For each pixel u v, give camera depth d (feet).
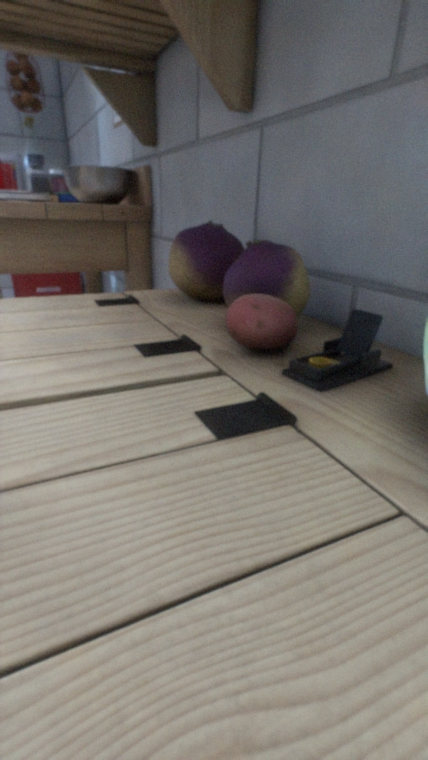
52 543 0.588
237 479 0.737
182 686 0.419
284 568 0.557
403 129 1.336
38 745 0.373
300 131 1.781
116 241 3.829
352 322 1.256
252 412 0.968
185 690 0.415
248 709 0.402
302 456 0.812
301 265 1.515
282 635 0.471
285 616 0.492
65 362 1.259
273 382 1.157
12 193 3.359
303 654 0.452
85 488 0.702
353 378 1.168
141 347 1.393
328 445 0.853
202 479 0.734
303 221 1.850
